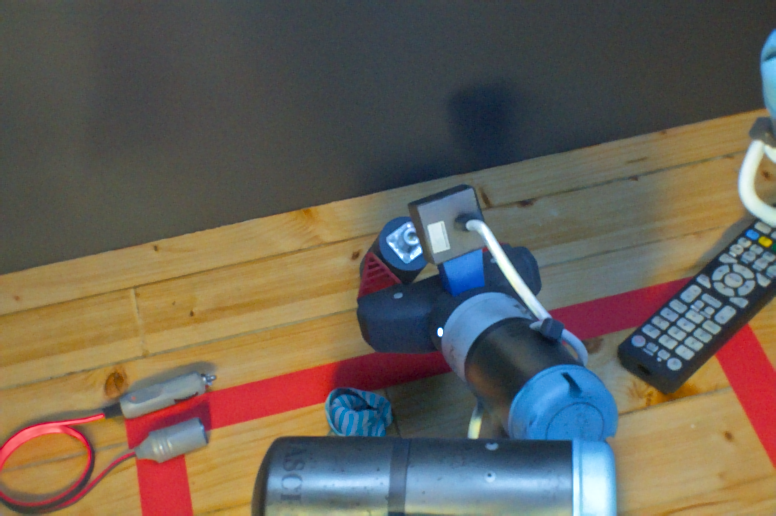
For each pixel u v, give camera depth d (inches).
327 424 44.07
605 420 33.30
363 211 50.29
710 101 51.30
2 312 48.46
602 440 33.48
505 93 48.88
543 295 46.91
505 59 47.82
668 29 48.47
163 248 49.89
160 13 43.52
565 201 49.78
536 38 47.47
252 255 49.29
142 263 49.48
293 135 48.12
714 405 43.32
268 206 50.17
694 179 49.97
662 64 49.53
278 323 47.06
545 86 49.06
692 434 42.67
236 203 49.73
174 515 42.25
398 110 48.36
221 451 43.71
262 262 49.02
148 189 48.39
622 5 47.29
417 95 48.08
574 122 50.56
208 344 46.70
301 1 44.35
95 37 43.61
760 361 44.29
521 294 35.15
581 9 47.03
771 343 44.75
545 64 48.36
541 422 32.74
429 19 45.94
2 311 48.50
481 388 35.10
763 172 49.92
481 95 48.71
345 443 27.80
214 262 49.22
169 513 42.31
